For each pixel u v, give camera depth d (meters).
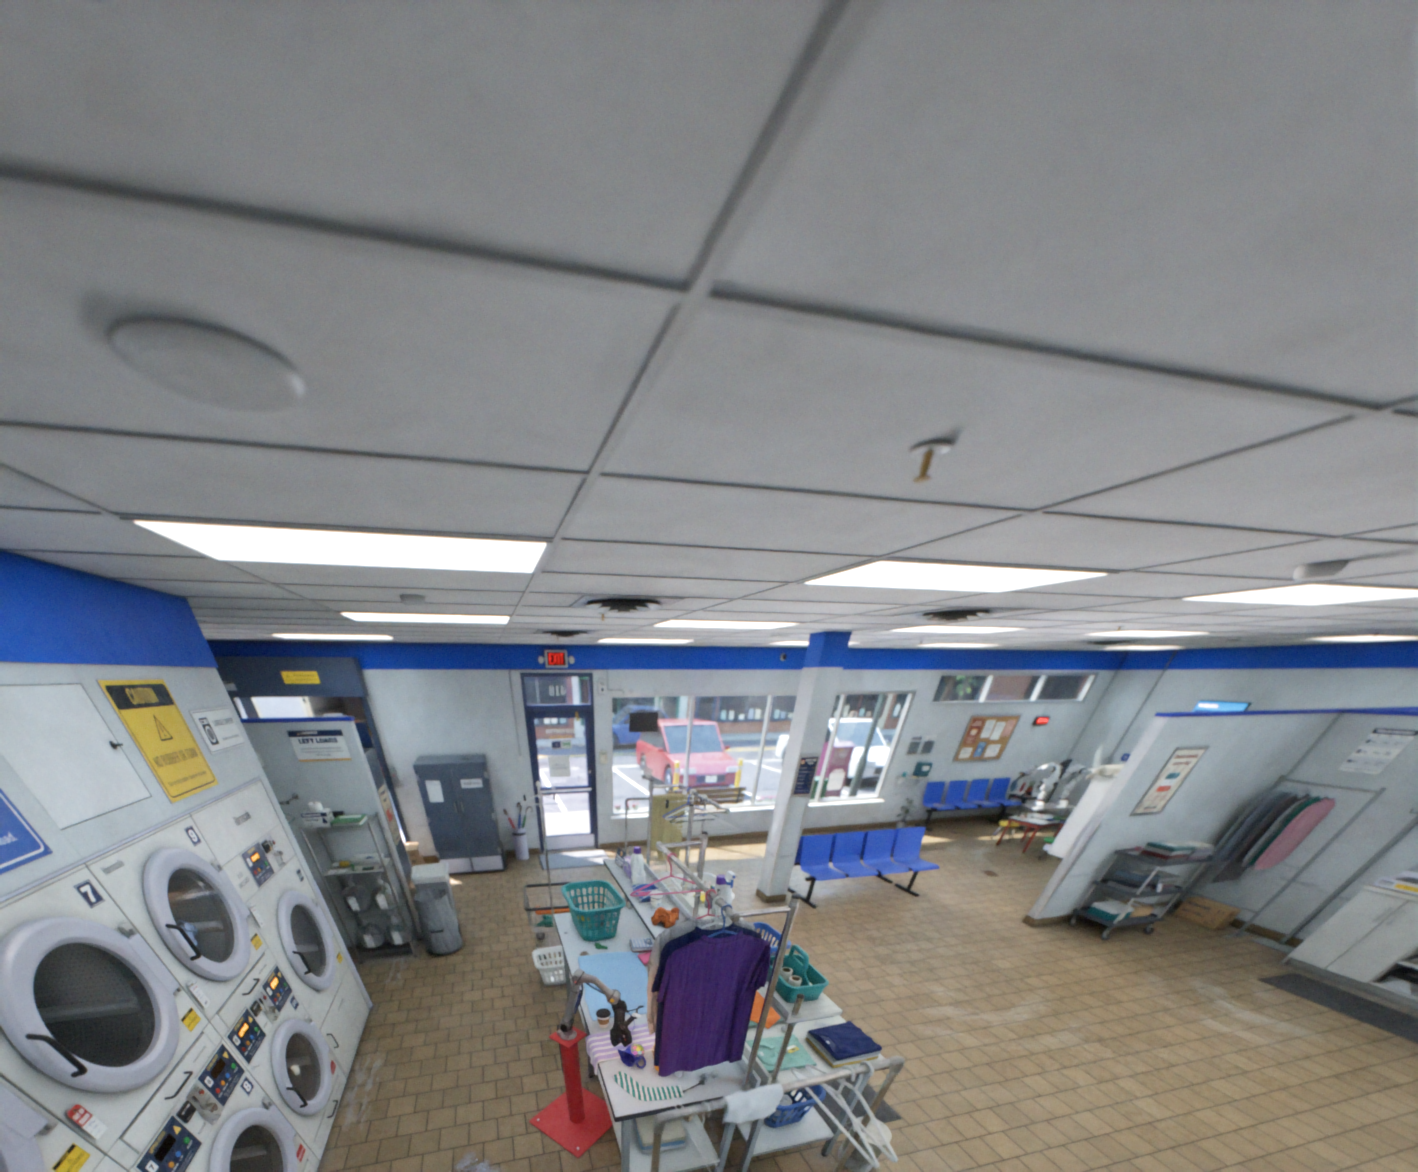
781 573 1.888
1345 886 4.799
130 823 1.876
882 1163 2.926
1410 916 4.167
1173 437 0.806
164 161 0.371
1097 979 4.686
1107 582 2.083
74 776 1.664
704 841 2.221
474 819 6.693
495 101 0.333
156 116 0.341
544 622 3.646
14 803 1.442
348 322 0.541
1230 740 4.592
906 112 0.339
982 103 0.334
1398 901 4.212
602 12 0.288
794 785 5.305
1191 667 7.559
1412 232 0.432
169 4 0.284
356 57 0.309
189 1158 1.893
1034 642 6.031
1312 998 4.388
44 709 1.592
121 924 1.750
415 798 7.016
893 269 0.471
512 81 0.321
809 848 6.003
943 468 0.927
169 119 0.343
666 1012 1.843
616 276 0.477
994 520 1.241
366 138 0.355
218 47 0.304
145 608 2.151
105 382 0.651
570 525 1.277
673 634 4.753
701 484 0.993
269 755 3.999
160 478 0.969
